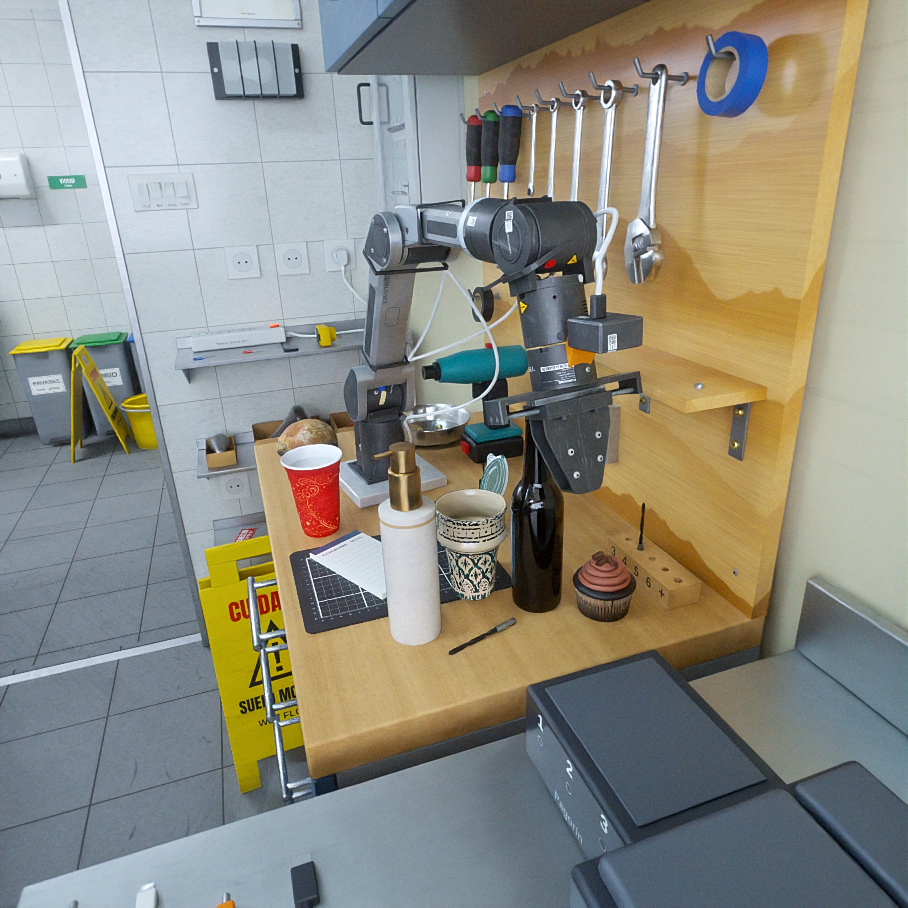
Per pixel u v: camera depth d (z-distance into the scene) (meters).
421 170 1.317
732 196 0.618
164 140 1.595
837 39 0.494
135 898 0.440
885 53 0.501
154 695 1.896
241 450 1.851
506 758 0.535
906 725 0.537
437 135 1.304
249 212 1.710
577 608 0.716
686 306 0.705
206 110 1.602
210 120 1.612
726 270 0.640
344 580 0.781
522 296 0.560
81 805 1.563
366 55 0.905
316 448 0.900
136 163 1.593
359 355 1.936
